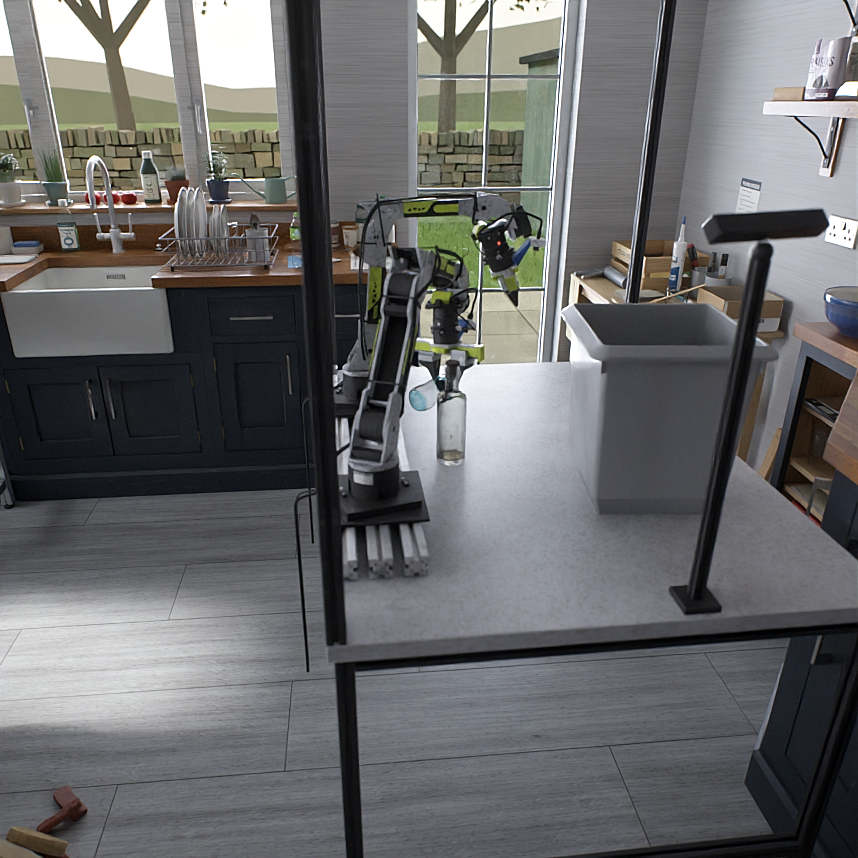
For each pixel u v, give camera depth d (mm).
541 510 1395
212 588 2452
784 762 1616
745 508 1402
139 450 2961
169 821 1661
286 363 2869
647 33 3047
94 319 2710
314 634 2241
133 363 2810
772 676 2077
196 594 2423
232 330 2794
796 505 2259
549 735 1885
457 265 1534
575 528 1337
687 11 3028
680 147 3250
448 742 1865
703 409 1267
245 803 1703
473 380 2041
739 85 2811
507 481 1501
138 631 2254
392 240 3146
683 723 1921
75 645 2197
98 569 2552
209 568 2557
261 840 1618
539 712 1956
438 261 1328
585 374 1373
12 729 1904
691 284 2967
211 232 2823
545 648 1116
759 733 1766
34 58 3030
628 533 1321
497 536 1312
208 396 2894
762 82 2657
